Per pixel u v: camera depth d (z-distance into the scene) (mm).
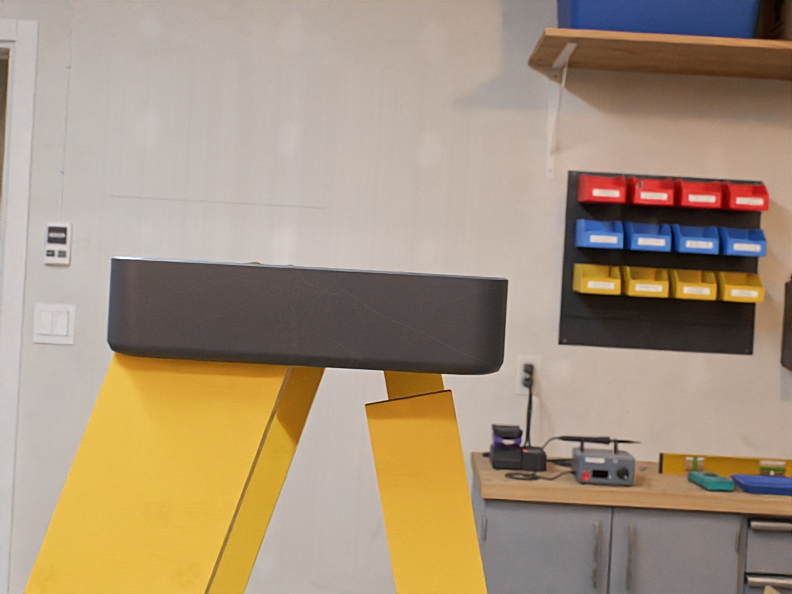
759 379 3292
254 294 477
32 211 3282
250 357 478
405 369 480
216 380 491
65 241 3259
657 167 3287
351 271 477
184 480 489
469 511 516
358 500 3290
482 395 3290
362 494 3290
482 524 2836
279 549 3290
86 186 3282
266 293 477
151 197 3283
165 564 488
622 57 3088
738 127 3288
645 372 3291
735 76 3268
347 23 3282
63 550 488
